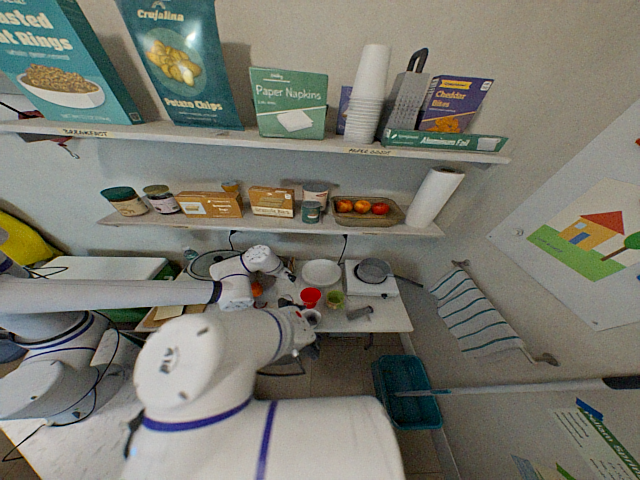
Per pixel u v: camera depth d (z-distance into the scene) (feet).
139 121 1.766
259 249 2.431
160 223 2.218
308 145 1.545
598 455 1.576
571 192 1.829
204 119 1.724
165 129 1.656
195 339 0.630
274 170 2.610
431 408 3.457
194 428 0.560
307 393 3.894
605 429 1.549
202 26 1.270
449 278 3.016
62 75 1.417
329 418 0.653
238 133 1.742
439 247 3.735
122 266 3.383
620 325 1.491
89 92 1.504
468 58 1.779
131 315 3.258
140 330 2.735
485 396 2.589
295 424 0.631
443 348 3.442
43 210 3.073
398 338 4.940
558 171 1.939
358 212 2.666
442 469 3.196
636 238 1.441
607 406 1.548
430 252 4.010
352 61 1.781
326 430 0.617
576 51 1.756
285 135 1.660
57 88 1.470
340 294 3.192
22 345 1.936
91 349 2.295
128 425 0.571
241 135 1.672
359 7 1.536
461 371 3.013
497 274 2.536
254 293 3.154
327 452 0.571
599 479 1.561
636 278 1.431
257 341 0.780
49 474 1.884
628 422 1.444
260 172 2.629
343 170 2.628
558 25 1.630
